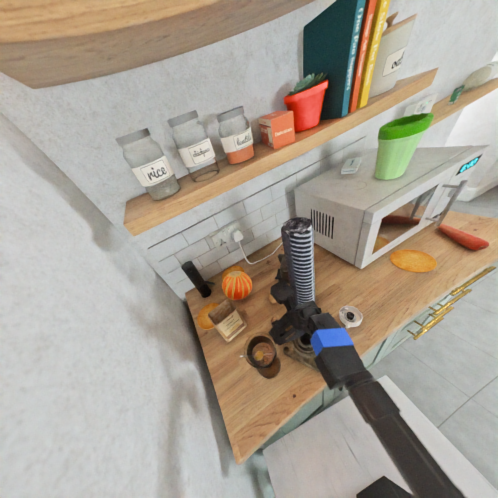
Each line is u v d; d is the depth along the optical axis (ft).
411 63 2.777
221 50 1.736
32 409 0.609
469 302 4.376
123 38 1.090
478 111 5.677
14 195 1.012
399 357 3.935
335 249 2.496
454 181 2.136
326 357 0.976
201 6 1.089
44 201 1.187
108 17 0.973
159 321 1.742
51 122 1.504
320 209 2.347
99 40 1.041
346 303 2.057
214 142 2.066
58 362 0.730
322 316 1.187
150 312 1.666
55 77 1.304
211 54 1.717
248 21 1.561
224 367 1.922
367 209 1.813
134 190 1.946
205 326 2.339
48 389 0.664
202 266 2.832
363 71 1.824
